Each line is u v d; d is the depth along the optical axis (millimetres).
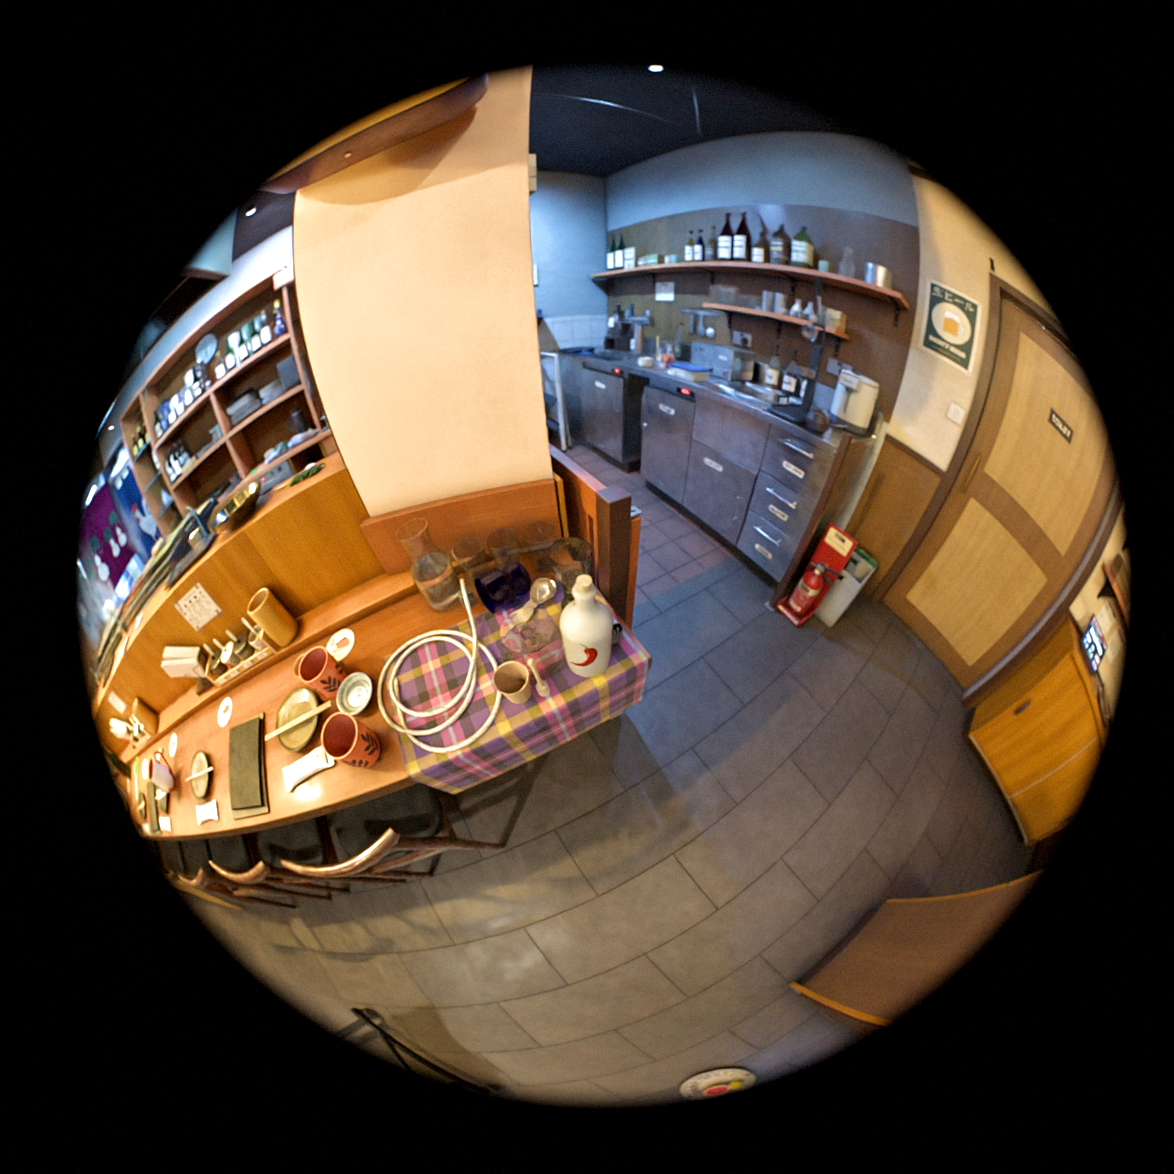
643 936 621
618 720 1209
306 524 503
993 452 599
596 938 620
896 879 524
